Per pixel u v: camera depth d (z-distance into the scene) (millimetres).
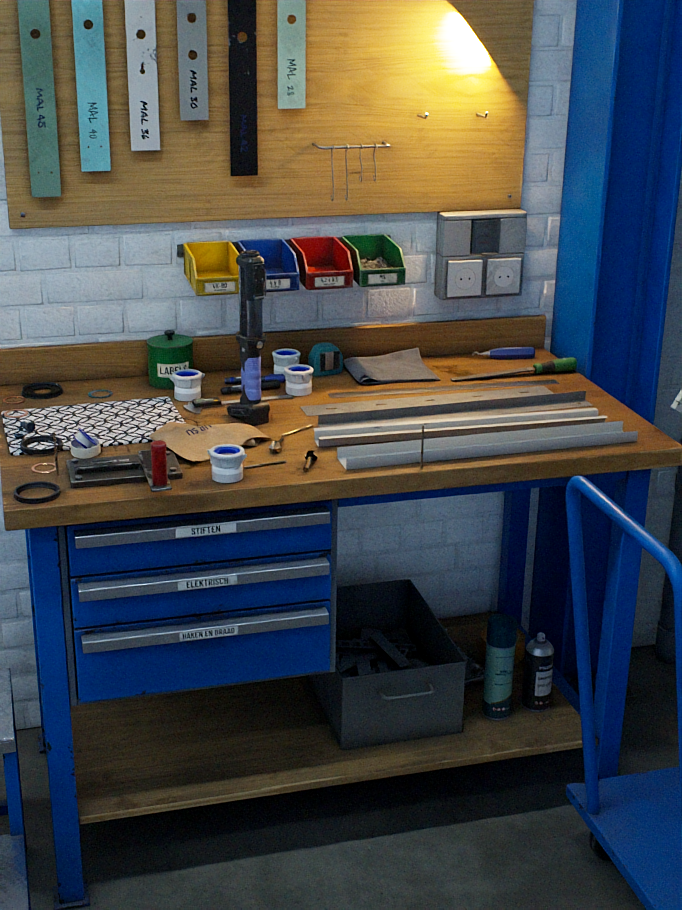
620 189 2954
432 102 2864
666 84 2875
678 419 3355
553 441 2502
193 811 2888
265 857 2746
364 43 2778
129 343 2867
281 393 2802
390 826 2847
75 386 2827
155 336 2847
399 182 2910
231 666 2483
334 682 2772
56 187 2693
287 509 2393
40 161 2666
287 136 2807
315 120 2810
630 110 2891
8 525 2222
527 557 3385
